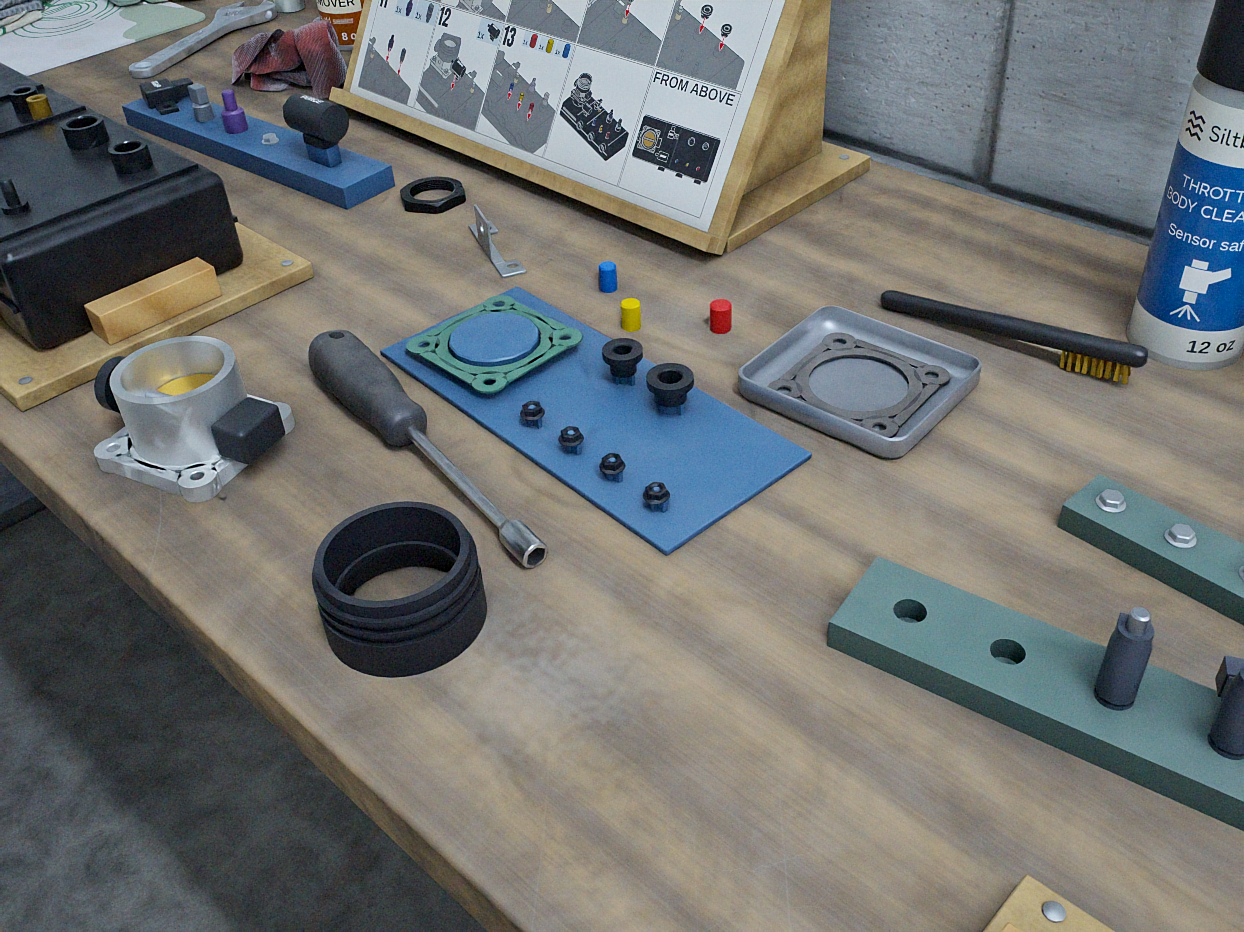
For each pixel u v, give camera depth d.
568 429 0.637
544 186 0.884
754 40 0.780
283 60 1.078
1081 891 0.430
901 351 0.706
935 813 0.458
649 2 0.833
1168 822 0.451
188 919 1.396
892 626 0.515
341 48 1.175
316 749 0.512
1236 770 0.449
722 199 0.799
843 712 0.499
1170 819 0.452
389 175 0.914
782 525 0.593
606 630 0.541
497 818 0.464
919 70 0.884
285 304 0.786
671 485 0.615
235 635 0.549
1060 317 0.734
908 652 0.502
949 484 0.613
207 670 1.705
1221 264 0.642
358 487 0.631
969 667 0.495
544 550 0.573
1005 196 0.888
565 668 0.524
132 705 1.659
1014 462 0.625
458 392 0.690
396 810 0.472
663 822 0.460
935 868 0.439
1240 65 0.583
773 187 0.867
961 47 0.851
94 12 1.296
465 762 0.486
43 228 0.708
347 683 0.523
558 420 0.664
